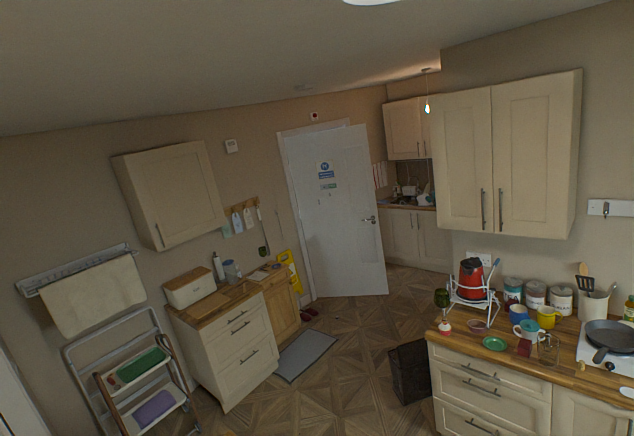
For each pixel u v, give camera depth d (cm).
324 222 375.2
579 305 171.2
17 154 201.6
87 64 81.3
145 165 227.6
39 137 208.7
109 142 237.4
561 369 146.7
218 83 152.3
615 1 134.2
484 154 157.3
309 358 310.5
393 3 80.0
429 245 406.2
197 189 256.9
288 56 120.5
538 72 158.5
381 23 97.8
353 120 407.2
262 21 74.3
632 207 151.3
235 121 312.9
